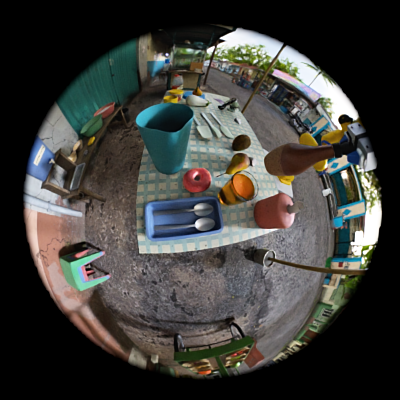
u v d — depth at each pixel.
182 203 0.291
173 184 0.309
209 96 0.543
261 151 0.447
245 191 0.237
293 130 3.022
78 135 0.402
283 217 0.231
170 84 0.971
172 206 0.288
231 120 0.471
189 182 0.291
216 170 0.352
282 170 0.190
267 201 0.288
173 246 0.266
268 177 0.407
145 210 0.251
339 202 2.075
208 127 0.381
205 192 0.324
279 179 0.596
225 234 0.305
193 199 0.285
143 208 0.273
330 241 1.925
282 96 3.534
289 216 0.233
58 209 0.256
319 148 0.091
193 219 0.293
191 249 0.274
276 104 4.624
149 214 0.262
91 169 0.817
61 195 0.300
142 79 1.116
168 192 0.300
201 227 0.289
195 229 0.287
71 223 0.450
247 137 0.337
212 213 0.309
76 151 0.424
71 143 0.320
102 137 0.942
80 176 0.408
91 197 0.637
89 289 0.344
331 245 1.958
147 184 0.291
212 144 0.381
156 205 0.270
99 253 0.599
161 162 0.237
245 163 0.317
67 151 0.299
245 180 0.245
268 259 0.867
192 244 0.278
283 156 0.168
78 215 0.561
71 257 0.264
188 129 0.171
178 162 0.257
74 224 0.498
